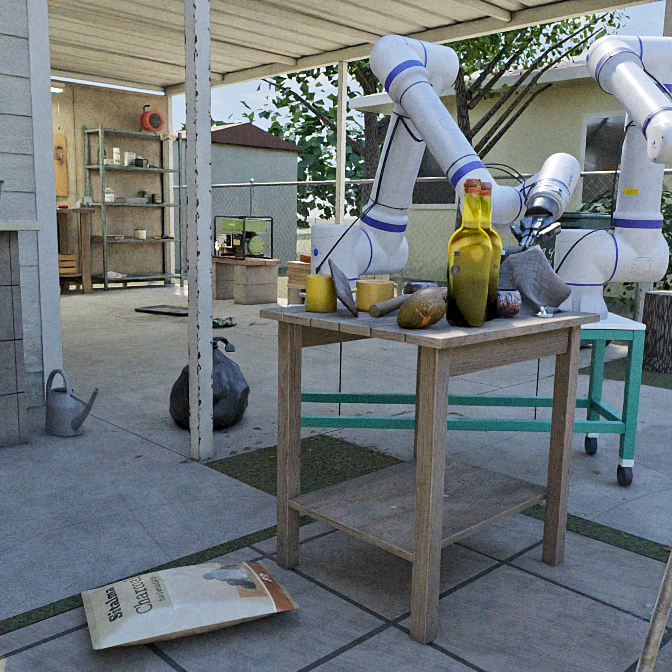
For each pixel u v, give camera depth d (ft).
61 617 4.999
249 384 12.082
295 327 5.456
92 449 8.573
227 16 18.712
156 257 29.258
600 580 5.667
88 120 26.620
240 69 25.087
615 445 9.139
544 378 13.017
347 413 10.395
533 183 6.144
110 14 18.849
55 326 10.467
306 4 17.498
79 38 21.451
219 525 6.530
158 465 8.069
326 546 6.165
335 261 7.638
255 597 4.844
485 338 4.594
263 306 22.805
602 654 4.690
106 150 27.239
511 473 8.040
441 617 5.096
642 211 7.581
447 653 4.679
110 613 4.651
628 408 7.548
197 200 7.770
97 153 26.302
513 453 8.740
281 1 17.322
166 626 4.552
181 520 6.621
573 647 4.761
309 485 7.562
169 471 7.886
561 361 5.655
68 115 26.095
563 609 5.230
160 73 26.171
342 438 9.202
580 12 16.360
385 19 18.556
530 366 14.085
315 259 7.733
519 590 5.488
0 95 9.582
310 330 5.610
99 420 9.789
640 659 3.826
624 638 4.878
